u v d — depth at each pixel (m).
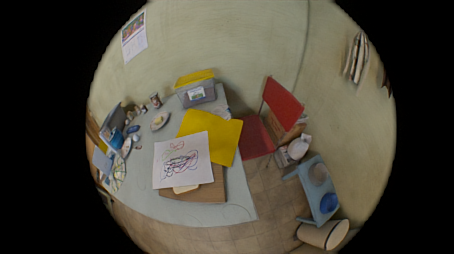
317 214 0.343
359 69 0.151
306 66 0.643
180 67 0.519
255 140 0.698
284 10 0.275
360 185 0.194
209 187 0.238
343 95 0.382
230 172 0.285
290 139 0.969
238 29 0.418
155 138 0.355
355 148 0.320
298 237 0.395
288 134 0.833
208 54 0.519
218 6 0.241
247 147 0.662
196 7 0.202
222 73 0.663
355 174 0.280
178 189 0.211
